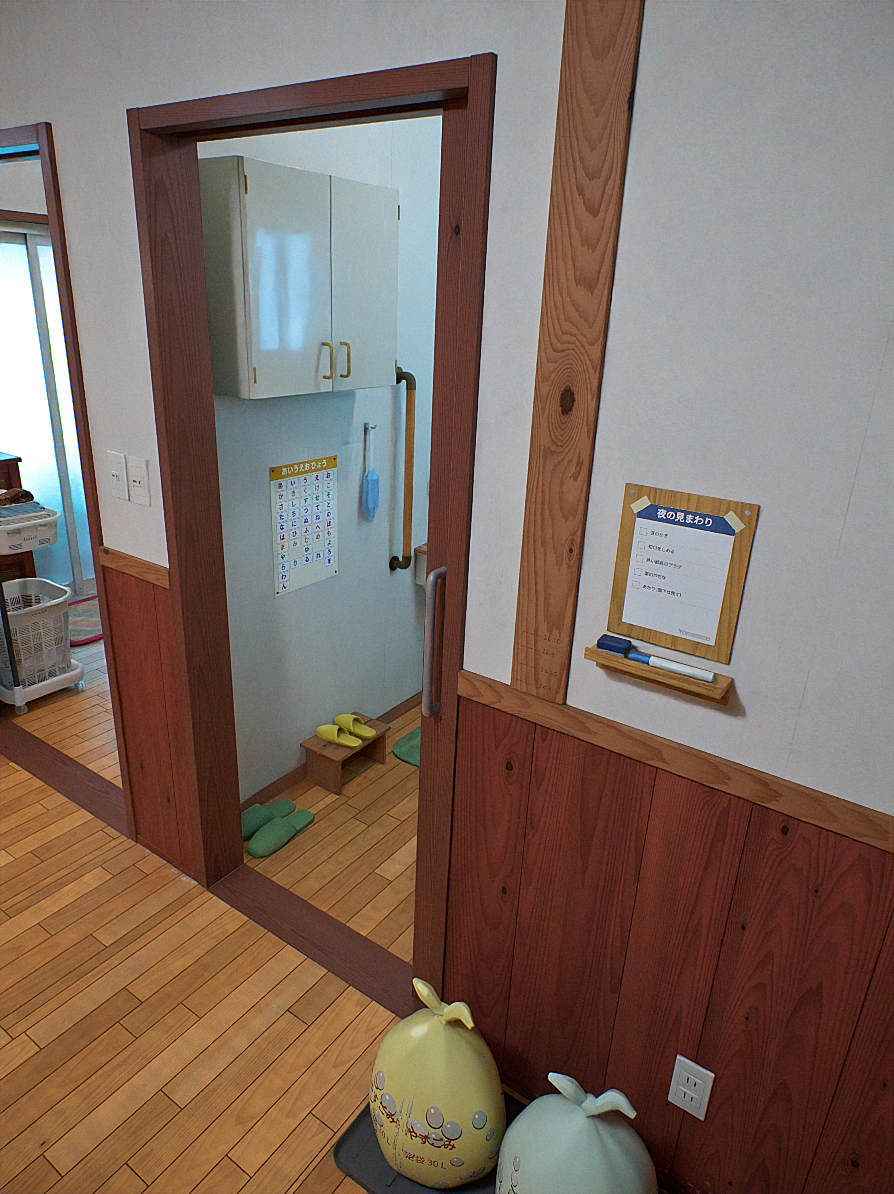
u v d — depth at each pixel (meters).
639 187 1.065
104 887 2.267
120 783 2.746
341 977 2.002
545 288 1.170
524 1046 1.676
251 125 1.523
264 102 1.371
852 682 1.084
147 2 1.481
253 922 2.165
